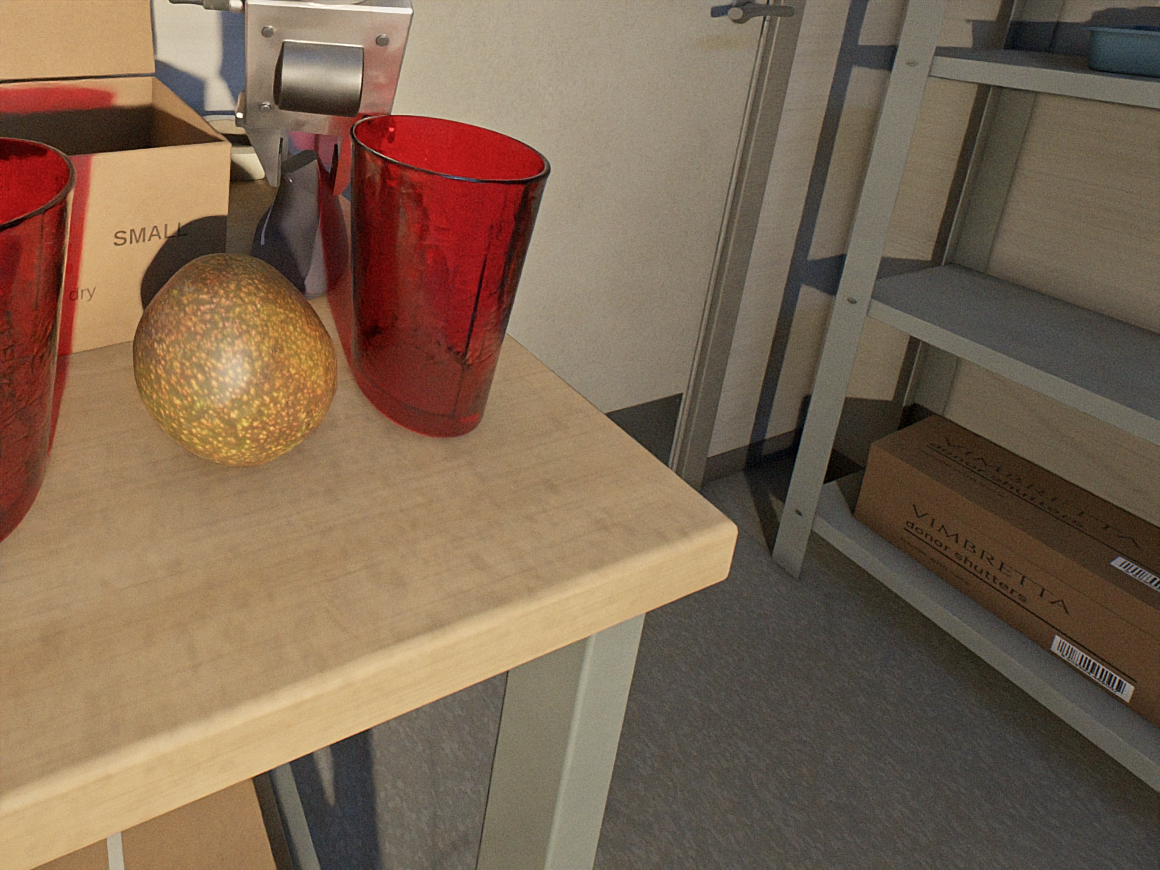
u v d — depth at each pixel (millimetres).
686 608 810
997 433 852
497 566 173
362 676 147
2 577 165
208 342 183
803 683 729
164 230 263
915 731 687
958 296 792
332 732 147
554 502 195
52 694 140
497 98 723
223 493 194
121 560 171
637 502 196
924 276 842
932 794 634
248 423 177
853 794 632
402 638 154
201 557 173
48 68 384
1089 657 647
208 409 178
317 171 324
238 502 191
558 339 834
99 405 229
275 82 272
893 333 956
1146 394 614
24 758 128
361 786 623
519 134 744
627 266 851
